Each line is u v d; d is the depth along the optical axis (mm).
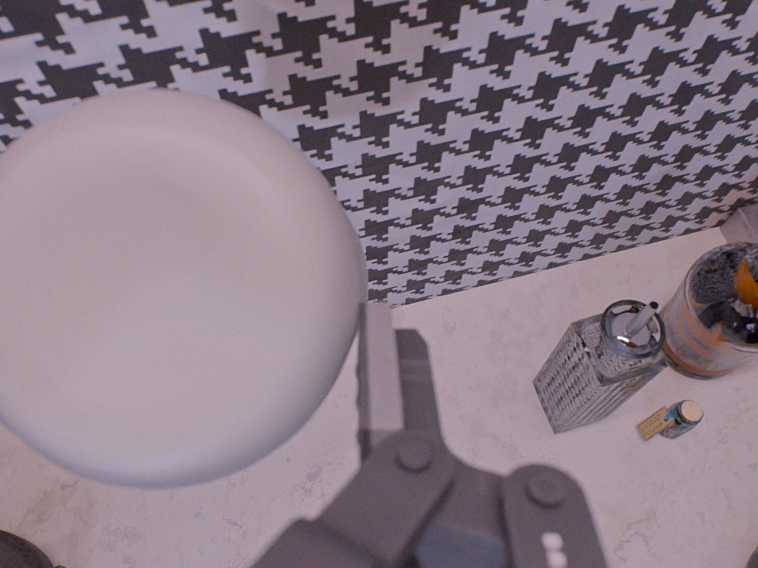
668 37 343
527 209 469
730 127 442
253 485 501
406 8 281
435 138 367
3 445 516
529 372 536
